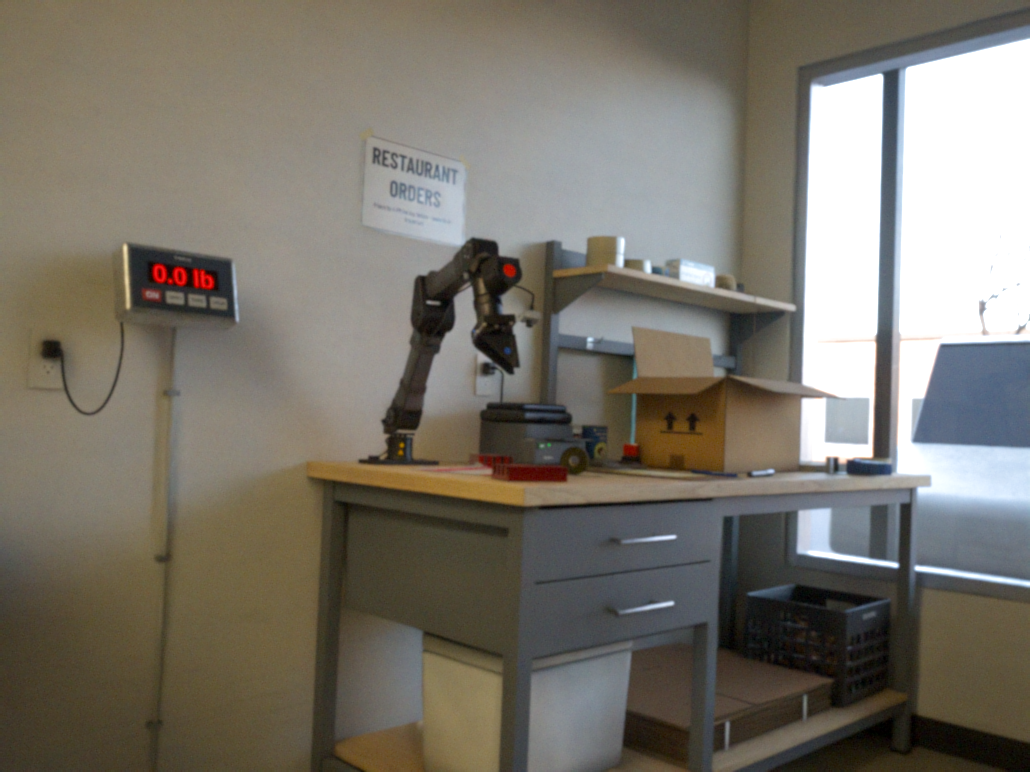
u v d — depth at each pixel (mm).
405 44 2443
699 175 3343
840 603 3178
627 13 3065
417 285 2139
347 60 2320
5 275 1788
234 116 2113
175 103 2018
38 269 1829
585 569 1862
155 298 1864
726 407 2477
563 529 1818
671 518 2055
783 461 2684
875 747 2941
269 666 2177
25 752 1813
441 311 2139
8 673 1792
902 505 2924
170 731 2014
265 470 2169
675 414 2587
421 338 2142
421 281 2132
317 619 2221
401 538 2073
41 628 1834
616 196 3029
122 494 1943
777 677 2674
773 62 3481
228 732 2107
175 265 1916
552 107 2823
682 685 2554
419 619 2013
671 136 3229
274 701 2186
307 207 2244
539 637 1773
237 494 2121
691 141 3309
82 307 1887
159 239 1995
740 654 3267
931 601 2961
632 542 1894
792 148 3405
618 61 3034
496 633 1839
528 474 1832
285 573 2206
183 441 2033
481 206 2627
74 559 1877
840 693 2688
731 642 3356
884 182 5060
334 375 2298
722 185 3442
